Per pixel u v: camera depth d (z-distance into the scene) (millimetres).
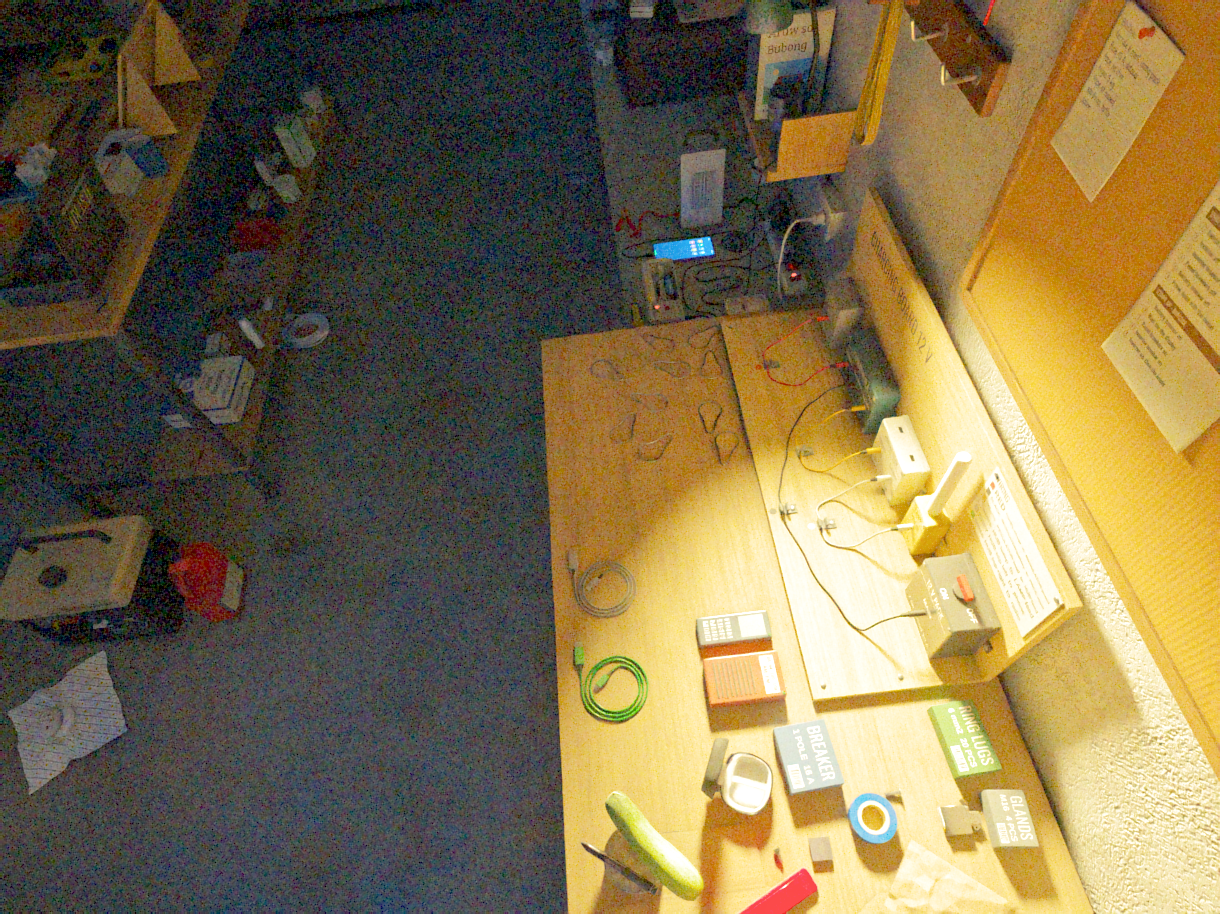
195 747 1974
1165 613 705
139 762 1966
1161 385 670
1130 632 776
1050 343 833
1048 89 774
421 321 2839
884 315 1251
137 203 1963
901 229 1228
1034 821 960
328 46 4200
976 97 912
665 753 1048
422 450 2479
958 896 919
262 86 4005
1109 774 846
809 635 1115
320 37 4272
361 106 3794
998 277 925
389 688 2017
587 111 3575
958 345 1077
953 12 943
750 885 945
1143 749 780
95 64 2403
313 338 2799
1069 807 940
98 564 1978
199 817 1872
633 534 1255
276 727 1985
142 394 2751
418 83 3874
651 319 1596
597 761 1051
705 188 1800
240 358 2391
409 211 3248
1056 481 874
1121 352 714
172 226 3343
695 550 1227
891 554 1178
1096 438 774
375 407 2608
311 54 3323
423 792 1855
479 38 4094
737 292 1708
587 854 985
